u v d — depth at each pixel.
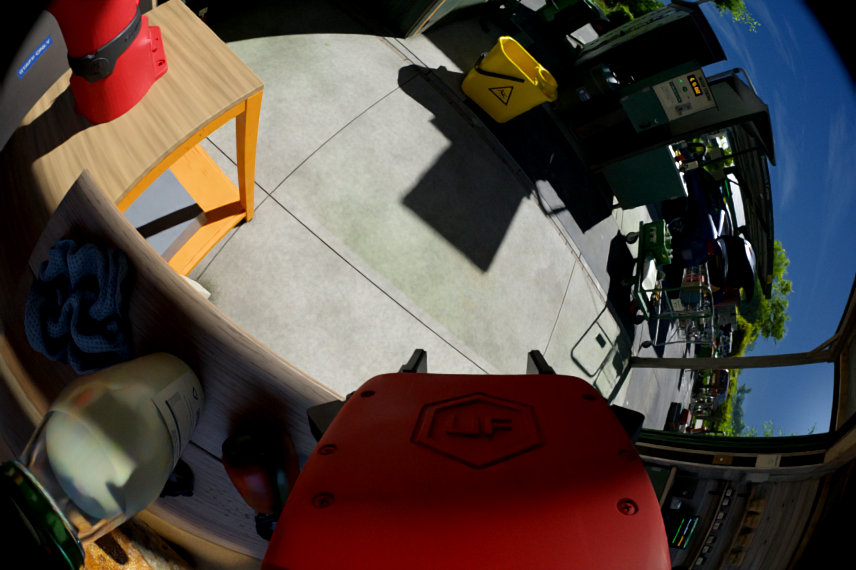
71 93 0.127
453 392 0.102
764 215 4.157
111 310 0.161
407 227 1.319
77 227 0.146
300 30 1.073
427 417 0.085
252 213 0.901
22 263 0.104
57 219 0.125
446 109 1.537
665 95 1.518
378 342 1.189
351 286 1.152
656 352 3.385
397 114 1.350
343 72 1.201
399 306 1.258
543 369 0.146
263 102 0.986
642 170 2.163
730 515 0.801
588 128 2.319
